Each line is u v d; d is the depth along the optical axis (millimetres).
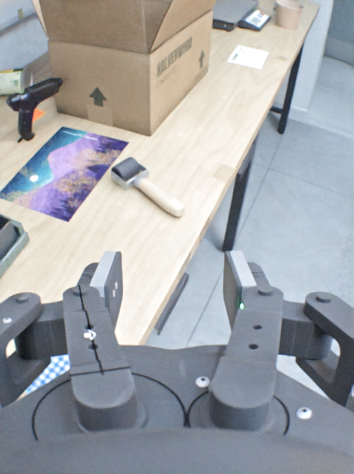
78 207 733
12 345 553
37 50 1152
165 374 90
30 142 860
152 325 608
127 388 72
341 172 2208
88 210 729
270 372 76
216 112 948
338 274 1746
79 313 104
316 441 66
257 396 69
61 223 708
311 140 2393
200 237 718
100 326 98
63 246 675
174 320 1588
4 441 65
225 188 790
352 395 87
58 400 79
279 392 82
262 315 103
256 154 2271
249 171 1426
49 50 801
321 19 1948
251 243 1850
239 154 845
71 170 798
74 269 646
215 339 1538
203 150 849
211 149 853
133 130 879
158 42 718
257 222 1934
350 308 115
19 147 849
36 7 727
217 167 815
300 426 71
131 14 647
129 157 772
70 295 125
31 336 119
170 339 1534
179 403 80
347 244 1861
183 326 1572
